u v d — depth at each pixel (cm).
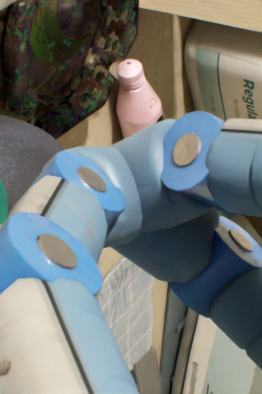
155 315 81.0
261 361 19.2
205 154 17.0
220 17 54.2
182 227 19.0
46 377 11.8
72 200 15.7
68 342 12.2
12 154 40.9
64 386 11.6
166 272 19.4
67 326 12.4
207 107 71.0
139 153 18.0
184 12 54.7
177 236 19.0
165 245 19.0
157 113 60.9
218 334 84.9
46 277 13.1
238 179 16.3
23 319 12.5
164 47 65.2
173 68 67.6
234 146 16.5
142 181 18.0
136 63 58.5
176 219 18.3
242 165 16.2
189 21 67.2
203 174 16.9
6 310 12.8
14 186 40.2
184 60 68.7
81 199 15.9
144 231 18.8
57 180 16.2
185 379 88.4
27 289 12.8
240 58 65.0
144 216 18.4
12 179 40.3
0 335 12.7
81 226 15.1
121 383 12.0
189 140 17.4
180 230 19.0
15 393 12.0
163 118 62.3
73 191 16.0
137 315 77.2
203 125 17.3
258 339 19.1
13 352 12.4
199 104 71.3
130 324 76.6
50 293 12.9
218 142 16.8
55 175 16.5
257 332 19.0
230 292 19.1
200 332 85.7
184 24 66.7
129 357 78.9
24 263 13.1
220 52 65.7
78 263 14.0
